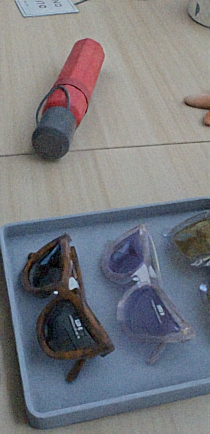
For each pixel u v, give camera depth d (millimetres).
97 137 642
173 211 536
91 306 449
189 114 690
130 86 738
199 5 892
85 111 641
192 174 595
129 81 749
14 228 499
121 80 750
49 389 391
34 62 780
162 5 965
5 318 440
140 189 572
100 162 605
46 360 409
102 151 621
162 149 629
